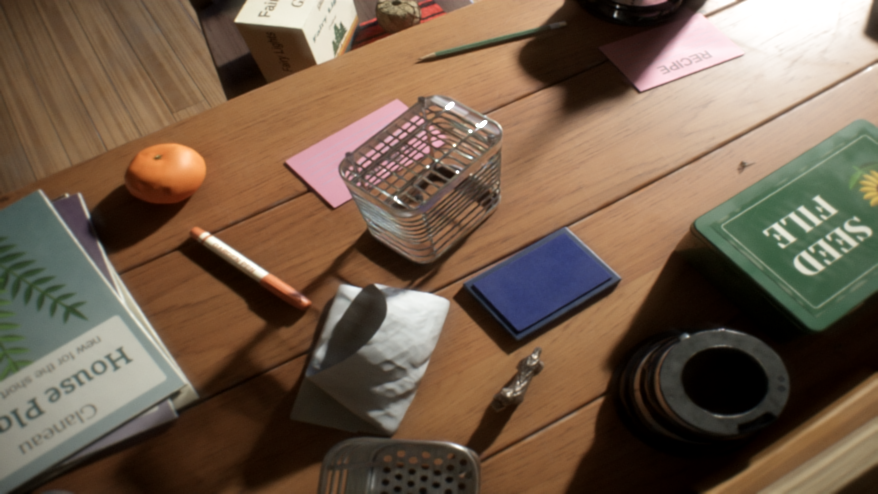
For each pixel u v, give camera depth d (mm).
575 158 662
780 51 735
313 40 938
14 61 1705
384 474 483
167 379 529
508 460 501
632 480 488
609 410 521
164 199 615
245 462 503
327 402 521
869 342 544
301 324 571
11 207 627
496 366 546
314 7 916
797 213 540
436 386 537
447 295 584
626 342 554
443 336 562
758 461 427
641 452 501
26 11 1815
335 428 518
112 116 1589
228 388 541
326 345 547
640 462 496
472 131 511
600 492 484
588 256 590
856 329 551
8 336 551
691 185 640
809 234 529
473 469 347
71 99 1624
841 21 760
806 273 509
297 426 519
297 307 571
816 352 541
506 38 748
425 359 525
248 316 575
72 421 509
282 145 680
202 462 503
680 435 463
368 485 473
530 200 636
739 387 527
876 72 715
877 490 411
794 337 516
